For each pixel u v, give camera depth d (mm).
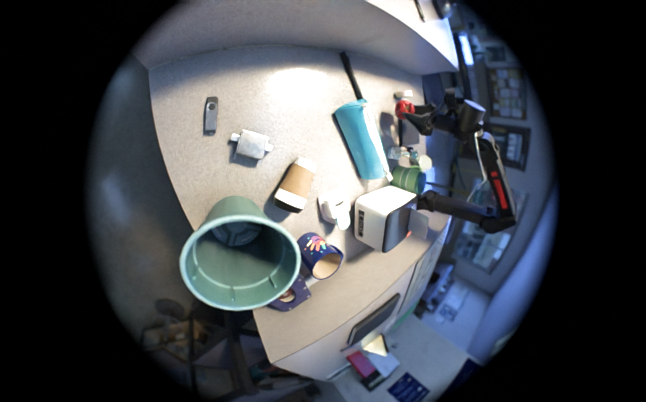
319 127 346
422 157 548
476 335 2139
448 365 510
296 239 396
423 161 549
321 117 342
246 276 243
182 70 168
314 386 2298
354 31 219
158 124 176
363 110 319
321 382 2399
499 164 246
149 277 792
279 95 280
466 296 3489
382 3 139
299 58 272
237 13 117
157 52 108
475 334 2220
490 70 1807
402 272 434
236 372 409
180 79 172
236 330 656
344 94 354
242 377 384
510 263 2461
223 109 235
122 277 617
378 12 152
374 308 396
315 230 420
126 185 616
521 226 2164
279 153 316
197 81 191
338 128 373
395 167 530
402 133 491
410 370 601
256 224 326
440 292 3967
